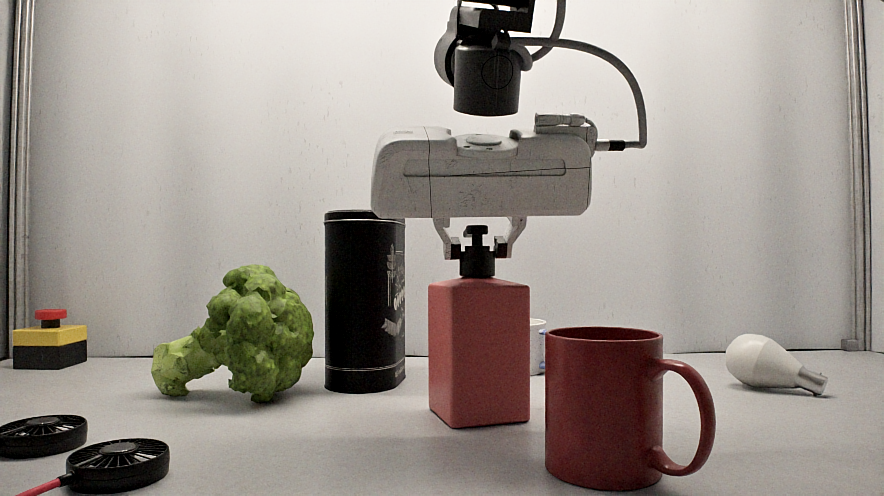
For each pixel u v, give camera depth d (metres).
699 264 0.905
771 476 0.378
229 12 0.884
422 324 0.887
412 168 0.489
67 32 0.870
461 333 0.500
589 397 0.365
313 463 0.414
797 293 0.916
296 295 0.634
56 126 0.869
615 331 0.434
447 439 0.471
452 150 0.481
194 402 0.590
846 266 0.905
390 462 0.417
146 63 0.882
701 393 0.339
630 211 0.897
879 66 0.868
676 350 0.892
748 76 0.908
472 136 0.507
